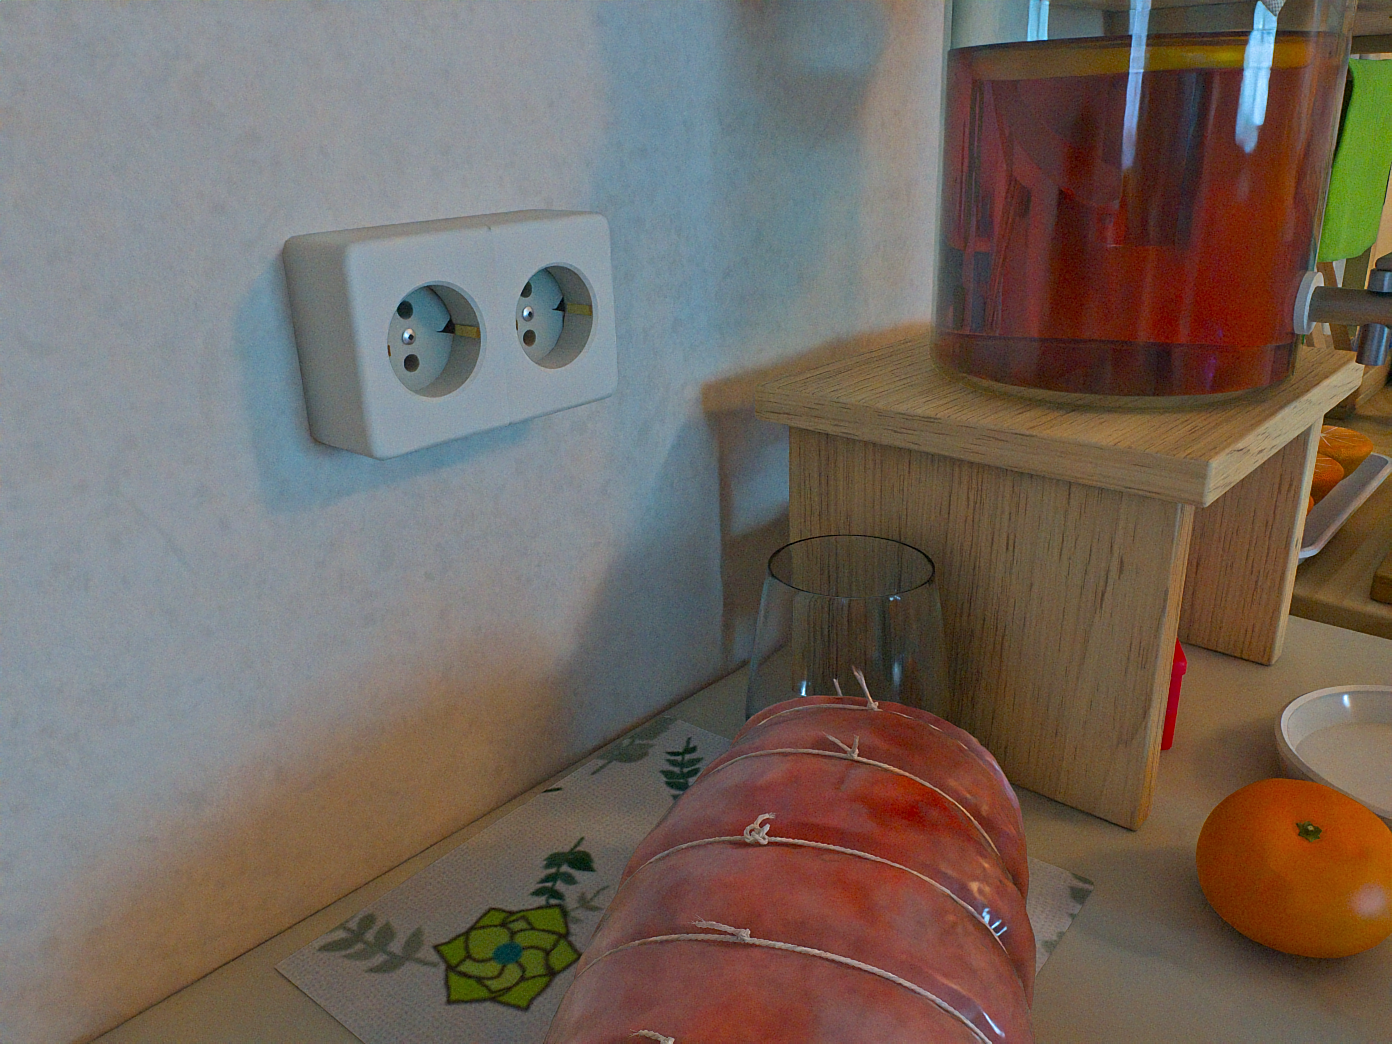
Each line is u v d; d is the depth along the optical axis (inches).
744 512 23.44
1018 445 17.17
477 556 18.24
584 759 20.88
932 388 19.71
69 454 13.16
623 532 20.76
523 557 19.01
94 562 13.65
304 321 14.70
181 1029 14.85
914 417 18.31
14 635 13.13
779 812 12.39
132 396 13.56
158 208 13.30
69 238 12.64
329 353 14.49
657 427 20.83
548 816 19.15
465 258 14.91
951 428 17.89
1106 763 18.19
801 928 10.66
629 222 19.15
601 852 18.16
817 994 9.85
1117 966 15.41
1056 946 15.82
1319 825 15.31
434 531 17.47
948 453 18.06
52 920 14.22
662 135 19.28
